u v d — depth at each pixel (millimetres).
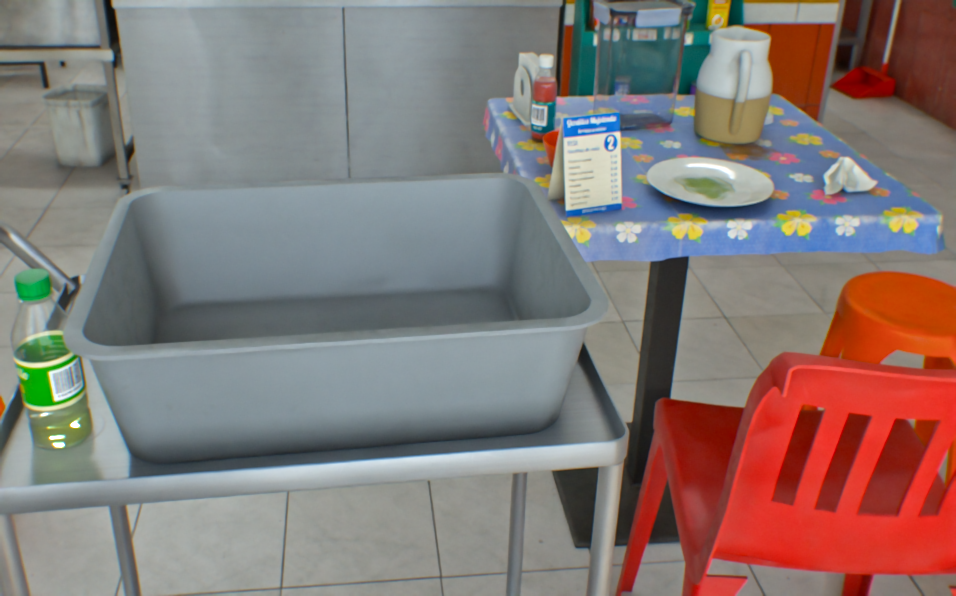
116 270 1023
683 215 1572
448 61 3490
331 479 911
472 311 1213
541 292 1109
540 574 1939
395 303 1227
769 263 3224
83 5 3278
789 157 1828
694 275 3135
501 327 893
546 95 1829
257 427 926
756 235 1568
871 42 5225
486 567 1954
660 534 2037
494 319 1196
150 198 1164
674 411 1628
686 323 2854
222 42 3370
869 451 1167
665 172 1708
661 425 1619
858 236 1591
